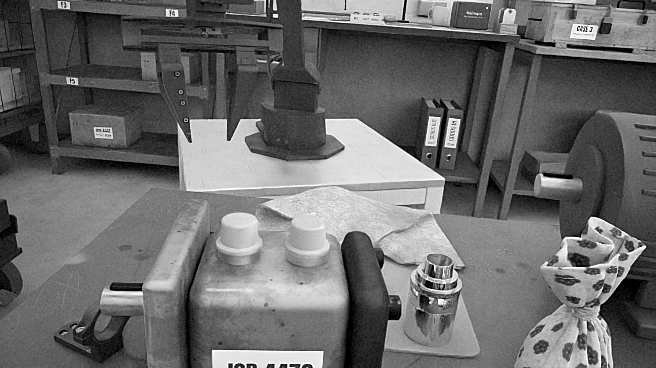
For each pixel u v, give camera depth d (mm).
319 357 271
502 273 516
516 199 2851
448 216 647
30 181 2601
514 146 2355
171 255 260
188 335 274
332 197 576
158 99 3000
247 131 1154
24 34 2921
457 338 405
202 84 2490
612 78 2767
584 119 2857
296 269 280
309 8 2724
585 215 450
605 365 317
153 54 2509
